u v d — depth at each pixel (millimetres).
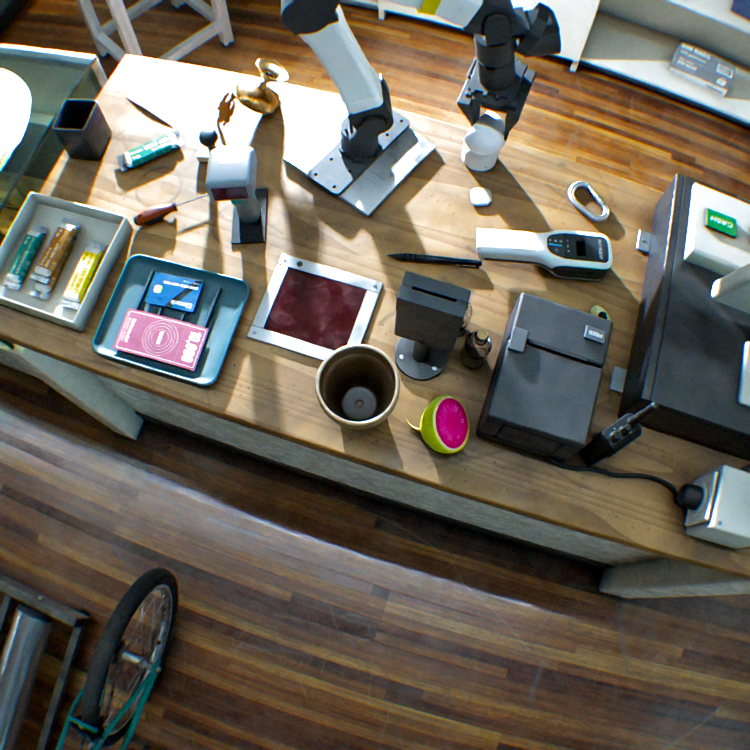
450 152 1159
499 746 1718
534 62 2419
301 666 1782
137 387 1047
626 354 1053
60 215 1111
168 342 1031
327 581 1854
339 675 1776
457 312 851
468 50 2428
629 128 2335
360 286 1074
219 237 1102
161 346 1029
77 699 1364
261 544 1881
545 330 935
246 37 2438
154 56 2411
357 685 1769
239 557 1869
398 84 2366
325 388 952
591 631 1817
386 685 1770
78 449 1950
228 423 1556
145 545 1871
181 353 1027
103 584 1833
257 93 1127
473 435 1011
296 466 1834
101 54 2380
